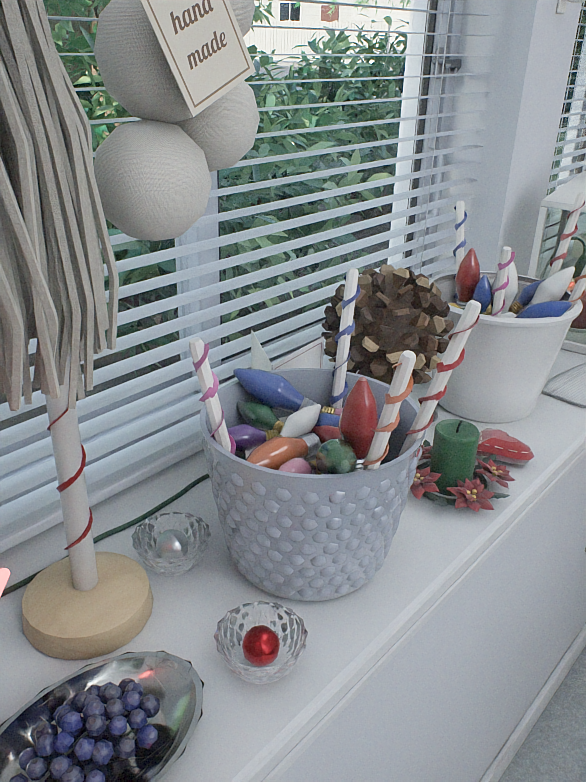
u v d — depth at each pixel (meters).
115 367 0.587
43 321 0.305
